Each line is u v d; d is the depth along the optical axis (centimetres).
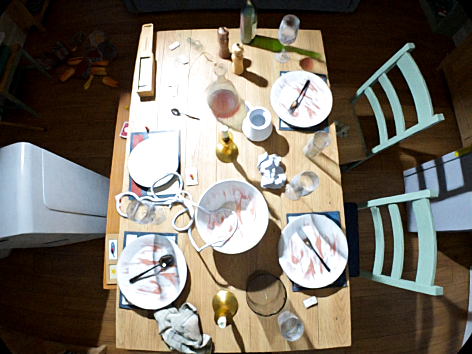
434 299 156.6
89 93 191.7
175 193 96.6
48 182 100.3
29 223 85.1
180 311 87.0
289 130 102.7
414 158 179.6
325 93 104.4
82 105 189.3
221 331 86.1
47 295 157.5
